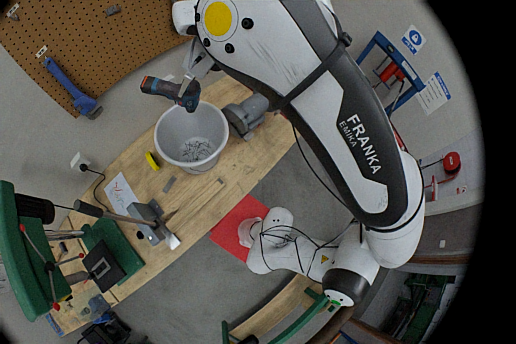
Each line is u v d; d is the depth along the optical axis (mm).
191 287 1343
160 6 310
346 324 802
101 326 919
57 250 616
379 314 893
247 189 782
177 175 796
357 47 727
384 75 577
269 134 872
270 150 844
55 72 212
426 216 632
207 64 224
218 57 88
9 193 158
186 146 831
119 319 1116
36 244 206
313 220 1553
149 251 683
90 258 482
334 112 64
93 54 298
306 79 60
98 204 737
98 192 757
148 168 803
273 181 1677
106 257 493
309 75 58
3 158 163
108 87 452
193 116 683
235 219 826
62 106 329
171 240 677
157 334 1103
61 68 233
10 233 112
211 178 795
